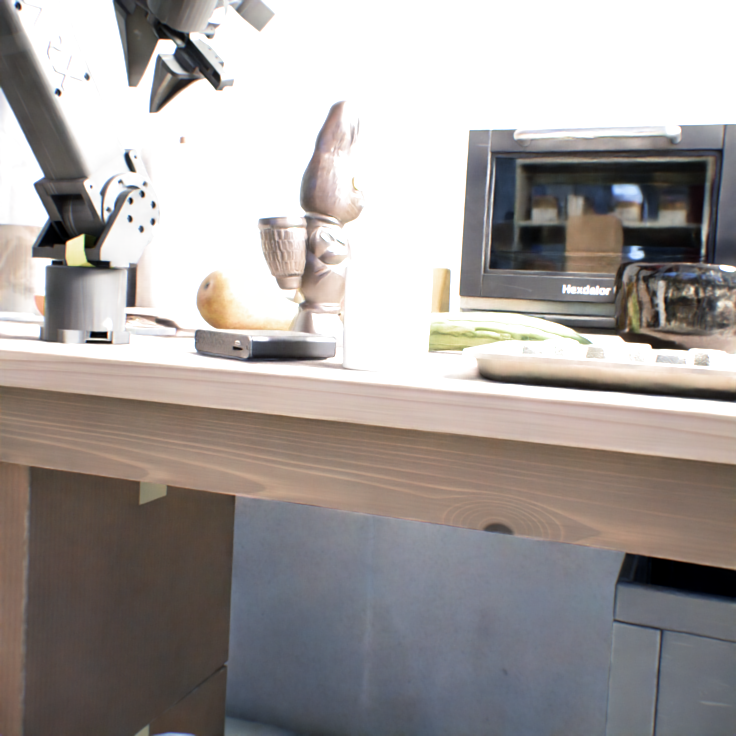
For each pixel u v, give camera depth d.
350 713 1.456
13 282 1.105
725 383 0.498
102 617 0.853
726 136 0.813
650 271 0.726
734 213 0.814
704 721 0.562
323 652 1.472
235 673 1.539
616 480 0.498
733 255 0.816
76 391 0.586
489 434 0.487
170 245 1.230
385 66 1.381
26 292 1.110
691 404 0.468
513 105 1.325
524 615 1.346
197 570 1.024
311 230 0.789
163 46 1.502
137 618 0.912
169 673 0.982
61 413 0.635
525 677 1.352
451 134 1.348
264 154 1.461
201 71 0.824
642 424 0.458
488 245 0.901
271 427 0.575
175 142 1.505
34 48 0.617
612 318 0.868
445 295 0.975
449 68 1.347
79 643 0.822
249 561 1.513
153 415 0.607
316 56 1.424
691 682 0.564
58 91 0.639
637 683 0.573
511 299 0.905
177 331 0.938
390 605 1.417
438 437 0.534
